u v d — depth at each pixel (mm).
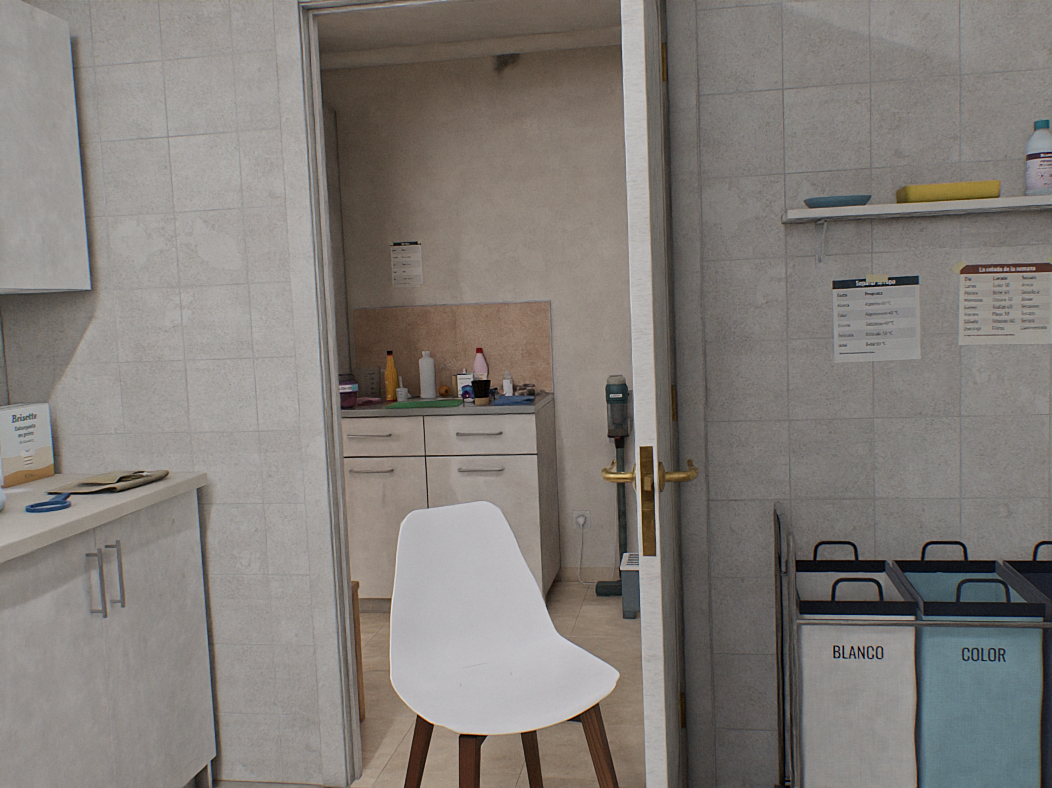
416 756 2281
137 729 2347
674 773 2027
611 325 4477
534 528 4063
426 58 4489
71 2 2642
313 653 2710
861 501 2420
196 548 2644
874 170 2339
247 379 2663
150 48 2617
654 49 1983
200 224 2642
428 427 4097
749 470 2459
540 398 4281
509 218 4508
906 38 2299
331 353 2654
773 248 2396
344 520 2706
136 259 2684
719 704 2531
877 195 2344
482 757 2871
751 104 2372
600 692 2119
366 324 4659
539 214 4482
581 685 2168
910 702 2073
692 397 2451
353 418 4149
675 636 2355
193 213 2642
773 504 2458
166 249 2666
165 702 2472
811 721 2113
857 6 2310
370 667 3632
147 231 2670
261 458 2679
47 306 2743
